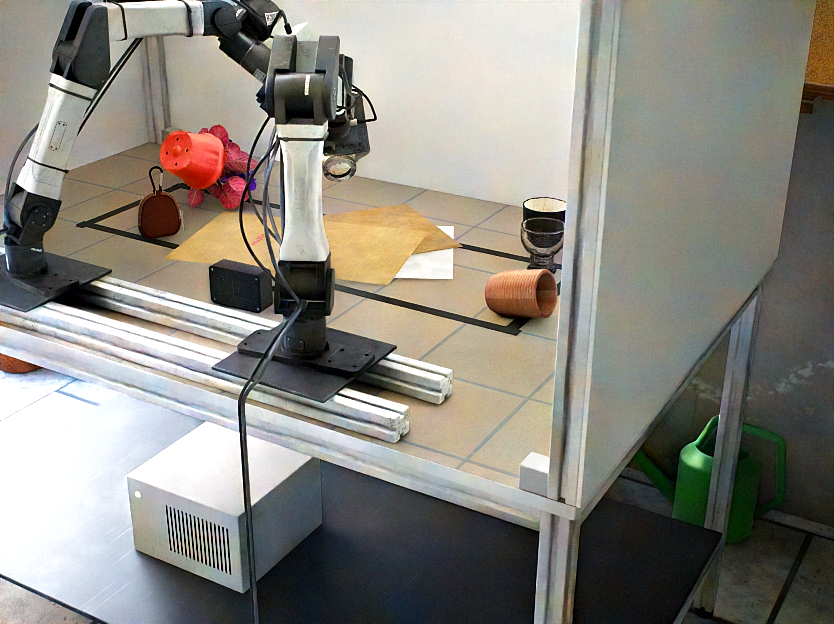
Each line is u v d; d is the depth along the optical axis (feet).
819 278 8.545
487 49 7.614
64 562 7.525
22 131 8.153
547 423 5.245
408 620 7.021
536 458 4.752
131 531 7.840
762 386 9.102
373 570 7.465
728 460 7.634
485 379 5.630
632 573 7.451
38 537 7.773
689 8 4.437
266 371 5.369
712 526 7.921
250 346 5.534
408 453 5.004
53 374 11.543
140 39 6.591
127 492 8.271
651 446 9.837
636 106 4.143
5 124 8.008
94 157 8.822
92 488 8.316
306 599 7.197
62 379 11.448
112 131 8.929
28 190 6.121
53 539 7.753
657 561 7.567
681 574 7.444
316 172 5.176
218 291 6.393
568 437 4.566
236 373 5.350
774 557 8.867
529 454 4.780
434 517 8.009
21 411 10.854
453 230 7.497
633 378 4.890
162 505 7.328
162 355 5.640
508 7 7.428
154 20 6.251
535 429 5.196
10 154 8.104
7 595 8.404
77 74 6.010
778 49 5.906
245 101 8.823
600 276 4.209
